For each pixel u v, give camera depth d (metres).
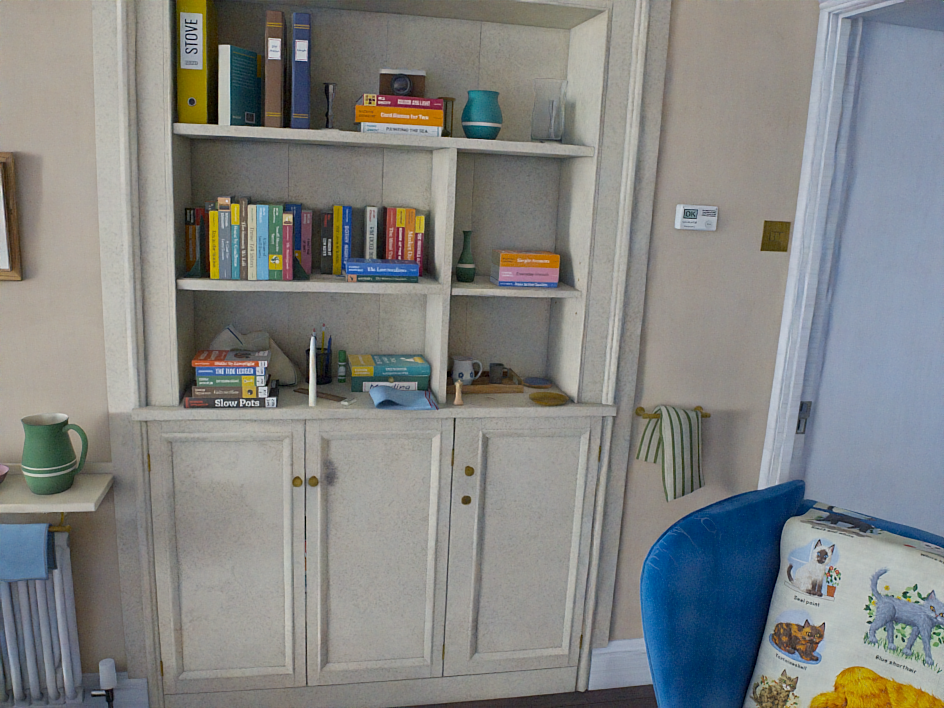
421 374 2.331
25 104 1.849
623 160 2.169
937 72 2.283
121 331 2.004
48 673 2.054
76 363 2.012
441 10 2.177
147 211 1.958
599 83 2.118
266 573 2.228
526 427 2.274
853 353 2.447
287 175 2.295
